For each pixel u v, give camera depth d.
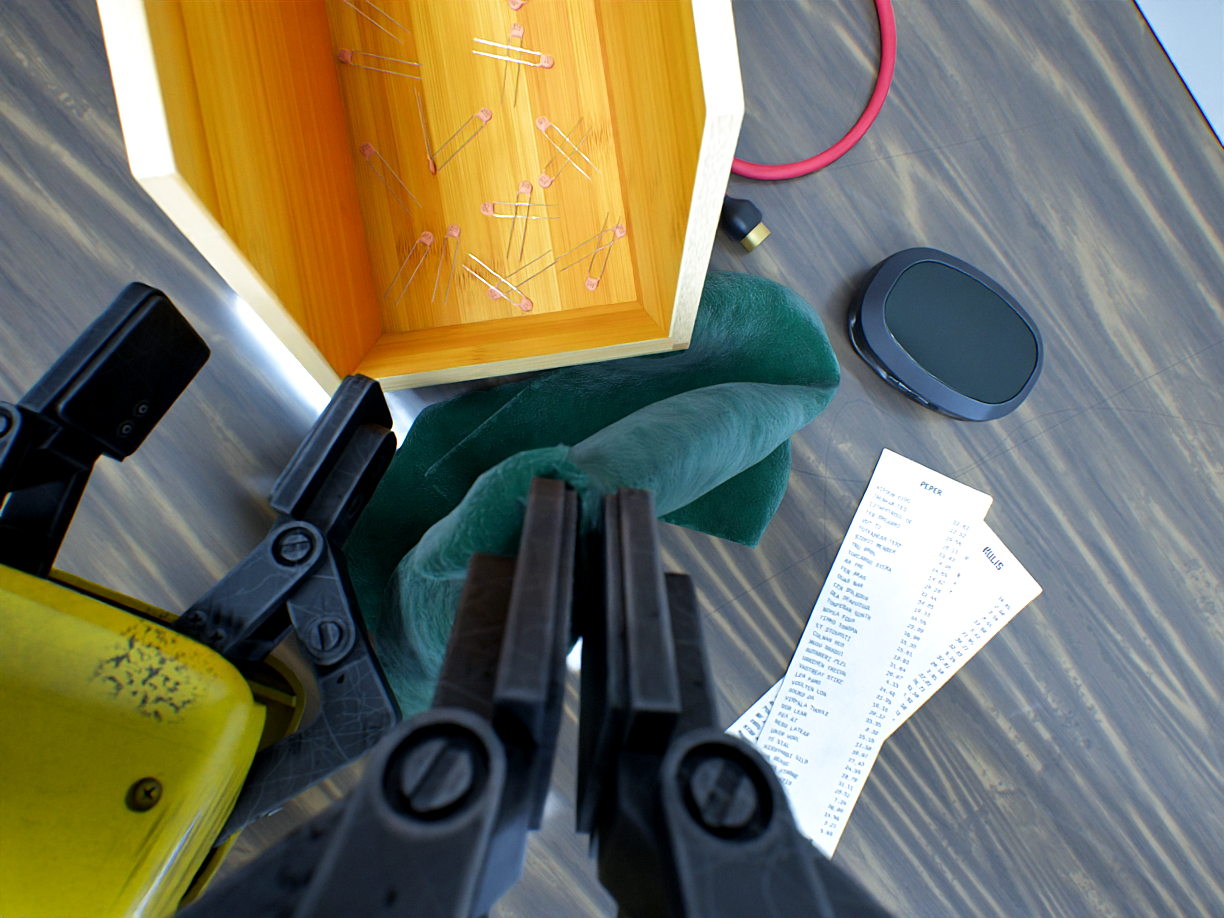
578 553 0.089
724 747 0.058
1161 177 0.267
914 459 0.264
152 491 0.234
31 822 0.096
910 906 0.276
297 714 0.144
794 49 0.248
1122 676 0.279
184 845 0.104
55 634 0.105
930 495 0.265
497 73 0.230
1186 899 0.289
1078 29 0.260
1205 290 0.272
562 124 0.234
